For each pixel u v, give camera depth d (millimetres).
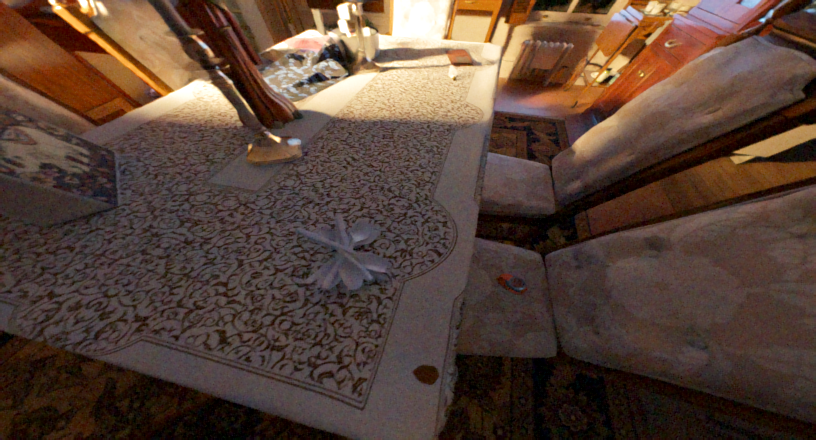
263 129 441
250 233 372
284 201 417
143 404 760
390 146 528
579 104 2169
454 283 321
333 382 250
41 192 328
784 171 1582
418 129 575
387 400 239
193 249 352
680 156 454
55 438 707
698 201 1391
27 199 327
